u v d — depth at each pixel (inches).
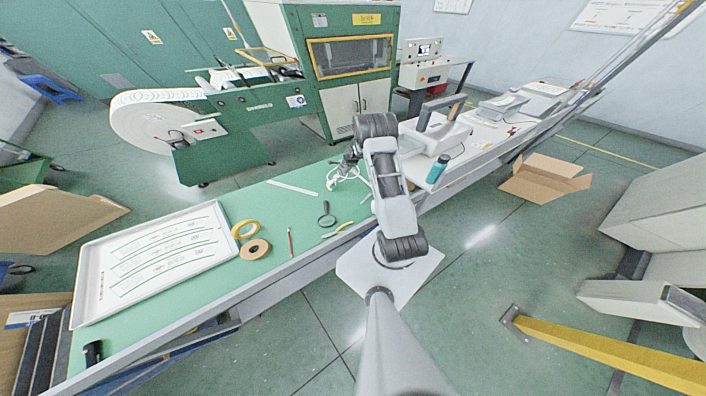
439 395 2.57
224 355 39.76
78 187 72.08
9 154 82.90
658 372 21.74
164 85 114.18
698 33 79.72
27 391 19.37
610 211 70.05
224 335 38.67
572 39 105.40
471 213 67.83
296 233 29.30
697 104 90.38
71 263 52.22
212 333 31.20
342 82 70.88
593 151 98.40
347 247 50.10
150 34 96.37
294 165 84.46
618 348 26.12
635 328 44.68
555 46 111.75
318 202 33.79
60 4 78.17
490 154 37.88
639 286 40.27
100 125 104.91
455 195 73.88
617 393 37.12
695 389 19.59
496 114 56.05
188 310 21.90
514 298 48.73
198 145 60.47
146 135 58.35
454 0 132.39
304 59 57.68
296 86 62.75
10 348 20.60
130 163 82.71
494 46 132.83
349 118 86.67
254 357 39.65
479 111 59.26
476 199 72.67
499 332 43.65
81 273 23.72
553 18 105.53
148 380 36.95
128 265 25.12
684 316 33.54
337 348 40.98
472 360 40.14
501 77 141.74
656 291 37.07
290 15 47.97
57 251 54.49
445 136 39.59
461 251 57.49
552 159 68.86
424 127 39.08
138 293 22.84
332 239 24.91
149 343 17.41
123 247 26.85
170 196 70.03
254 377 37.59
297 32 51.50
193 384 36.72
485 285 50.78
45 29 80.57
